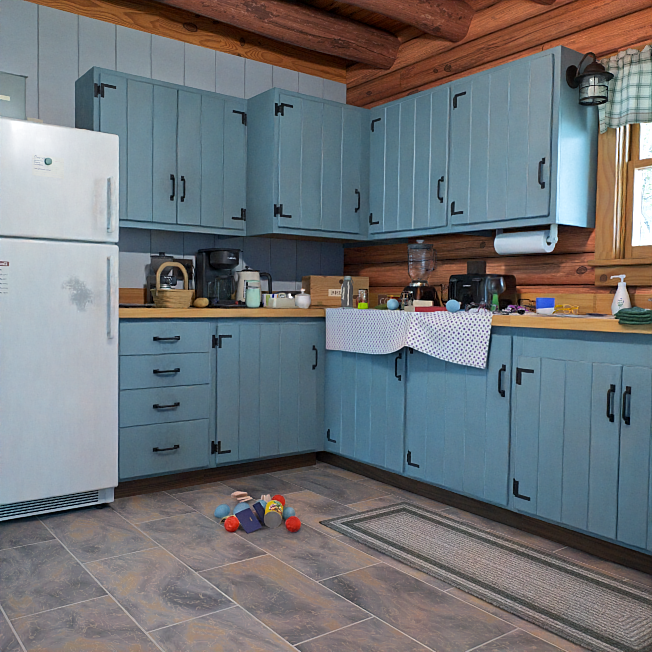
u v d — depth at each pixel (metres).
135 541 2.655
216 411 3.414
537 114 2.989
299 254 4.419
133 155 3.386
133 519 2.915
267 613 2.068
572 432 2.545
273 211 3.585
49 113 3.450
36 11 3.392
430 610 2.104
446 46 3.890
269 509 2.843
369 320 3.434
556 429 2.600
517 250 3.236
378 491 3.394
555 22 3.295
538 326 2.631
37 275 2.760
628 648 1.877
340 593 2.215
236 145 3.734
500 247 3.301
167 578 2.313
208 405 3.377
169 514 2.989
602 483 2.449
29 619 2.007
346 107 3.850
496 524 2.921
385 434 3.396
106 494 3.033
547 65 2.945
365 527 2.838
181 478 3.404
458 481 3.007
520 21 3.489
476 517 3.011
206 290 3.833
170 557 2.498
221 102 3.668
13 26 3.331
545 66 2.953
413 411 3.232
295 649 1.859
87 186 2.866
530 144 3.021
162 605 2.111
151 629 1.958
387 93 4.299
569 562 2.484
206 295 3.835
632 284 2.973
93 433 2.926
